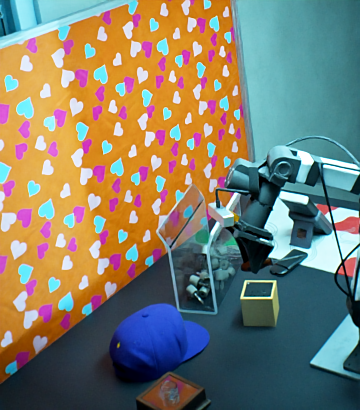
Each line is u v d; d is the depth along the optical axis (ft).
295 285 7.135
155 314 6.289
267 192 5.525
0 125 6.104
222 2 8.478
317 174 5.480
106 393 6.037
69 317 6.931
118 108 7.229
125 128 7.335
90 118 6.933
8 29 6.569
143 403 5.642
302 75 11.051
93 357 6.498
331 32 11.641
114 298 7.330
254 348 6.329
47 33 6.426
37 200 6.494
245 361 6.186
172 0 7.754
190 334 6.569
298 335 6.417
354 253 7.515
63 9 6.753
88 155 6.953
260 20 10.031
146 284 7.494
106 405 5.904
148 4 7.455
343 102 12.182
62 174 6.707
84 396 6.037
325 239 7.846
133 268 7.612
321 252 7.614
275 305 6.630
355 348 6.055
